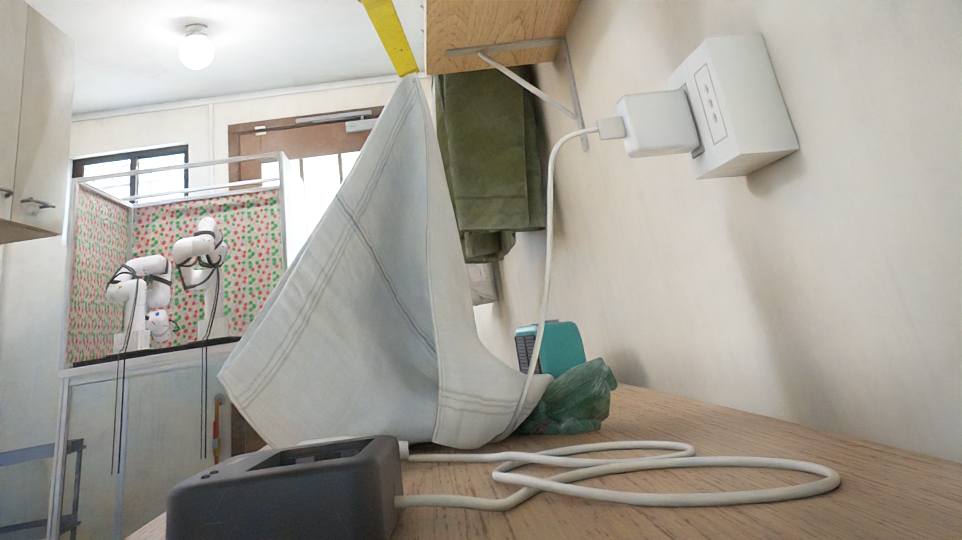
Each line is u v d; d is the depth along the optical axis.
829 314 0.497
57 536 3.303
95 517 4.224
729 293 0.642
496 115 1.304
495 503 0.318
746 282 0.607
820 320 0.508
